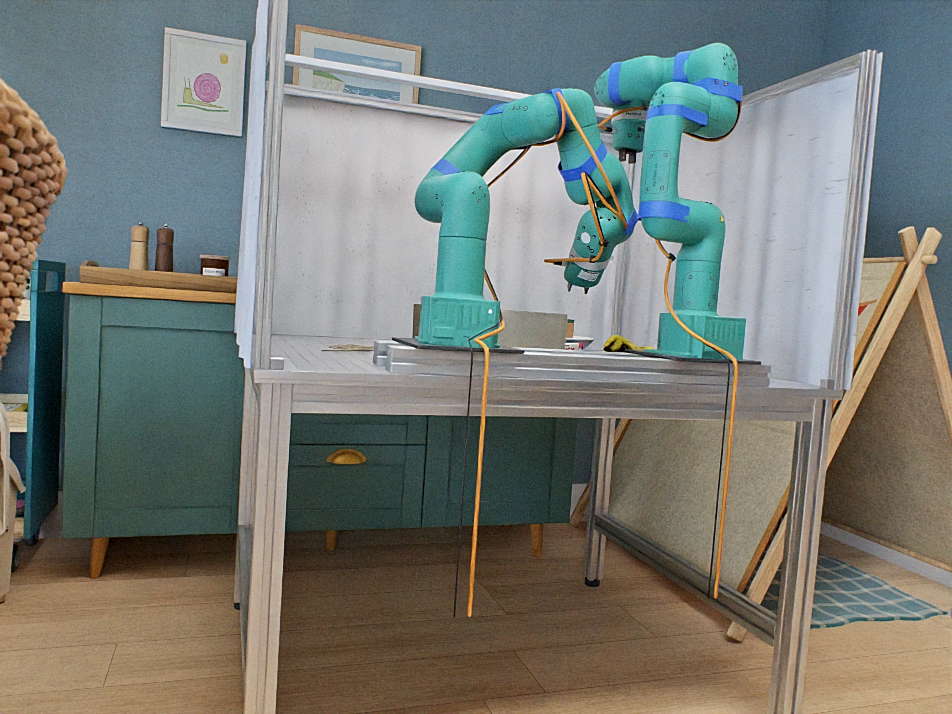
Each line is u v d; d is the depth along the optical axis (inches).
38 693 56.43
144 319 76.04
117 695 56.92
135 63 89.10
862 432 96.56
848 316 54.25
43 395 80.02
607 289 86.35
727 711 60.73
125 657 62.73
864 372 75.91
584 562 87.20
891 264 80.05
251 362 45.50
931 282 99.71
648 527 93.10
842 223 55.88
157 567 82.96
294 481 82.57
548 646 70.23
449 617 75.16
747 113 67.00
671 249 77.81
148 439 77.44
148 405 77.17
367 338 77.76
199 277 78.90
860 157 53.38
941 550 92.47
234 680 60.28
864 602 86.63
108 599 73.82
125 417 76.57
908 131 104.18
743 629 73.80
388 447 85.28
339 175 75.64
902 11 106.00
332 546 92.31
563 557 95.71
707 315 52.25
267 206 40.68
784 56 117.98
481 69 102.59
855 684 66.83
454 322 45.20
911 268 76.98
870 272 82.11
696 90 50.46
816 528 55.47
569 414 48.09
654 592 85.77
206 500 79.78
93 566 78.47
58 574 79.11
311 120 74.08
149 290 75.55
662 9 110.53
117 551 86.98
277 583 42.98
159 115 90.40
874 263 82.24
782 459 79.66
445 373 45.25
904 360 85.41
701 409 51.77
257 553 42.47
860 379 75.82
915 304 80.95
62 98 87.00
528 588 84.36
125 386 76.32
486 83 102.98
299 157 74.05
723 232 52.65
